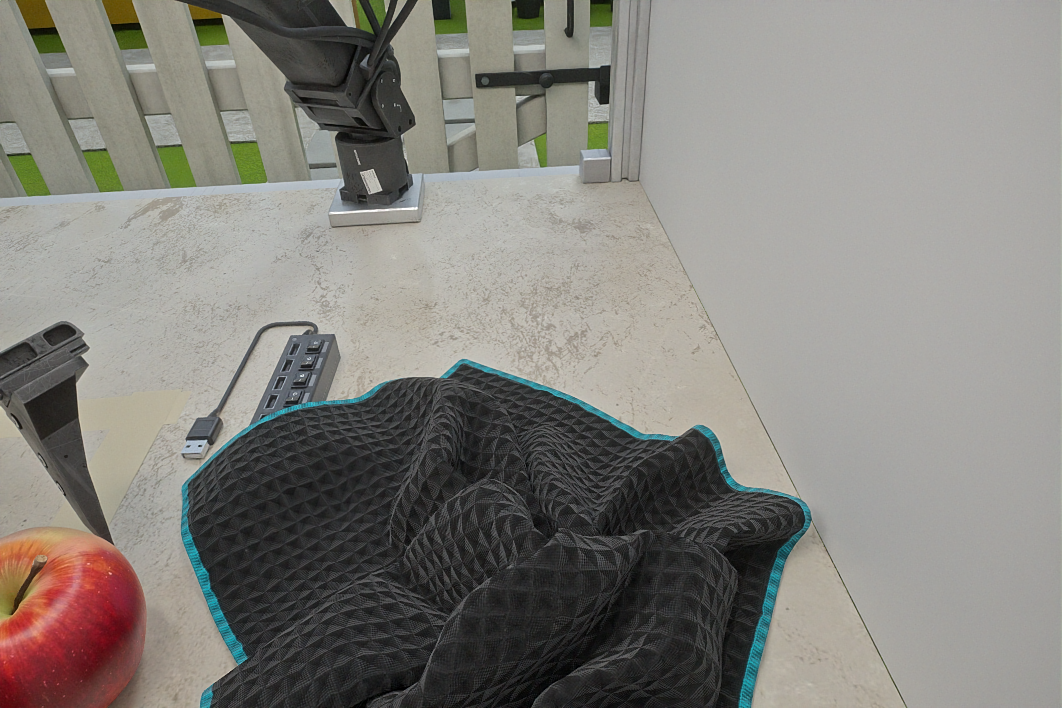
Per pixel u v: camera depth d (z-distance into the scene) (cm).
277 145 110.1
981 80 21.0
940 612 24.9
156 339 50.2
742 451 39.4
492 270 57.0
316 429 38.5
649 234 61.4
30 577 25.8
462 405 36.9
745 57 39.9
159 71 102.1
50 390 27.9
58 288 56.6
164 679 29.5
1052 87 18.4
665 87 58.1
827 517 33.5
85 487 29.5
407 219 64.3
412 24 101.0
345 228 64.1
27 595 26.0
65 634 24.9
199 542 33.5
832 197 30.8
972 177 21.7
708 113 47.3
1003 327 20.8
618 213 65.1
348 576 33.0
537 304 52.6
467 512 28.6
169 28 98.7
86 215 68.1
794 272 35.3
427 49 103.3
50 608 25.1
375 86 56.4
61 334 31.2
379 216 63.9
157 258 60.4
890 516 27.8
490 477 35.3
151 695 28.9
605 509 32.1
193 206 69.1
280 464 36.3
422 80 105.9
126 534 35.8
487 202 67.9
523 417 41.9
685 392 43.8
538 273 56.4
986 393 21.8
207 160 110.6
